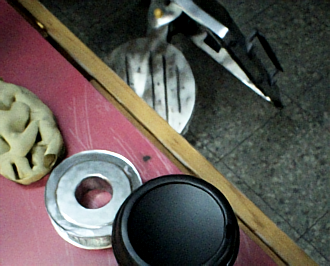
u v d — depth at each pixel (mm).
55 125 379
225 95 1465
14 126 369
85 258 351
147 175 381
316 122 1443
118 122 399
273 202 1329
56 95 406
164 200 256
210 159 1373
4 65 416
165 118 1308
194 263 242
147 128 424
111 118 400
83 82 413
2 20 435
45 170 363
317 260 1269
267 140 1409
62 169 354
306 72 1517
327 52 1554
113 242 254
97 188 371
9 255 349
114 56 1358
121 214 251
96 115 400
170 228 250
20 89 387
